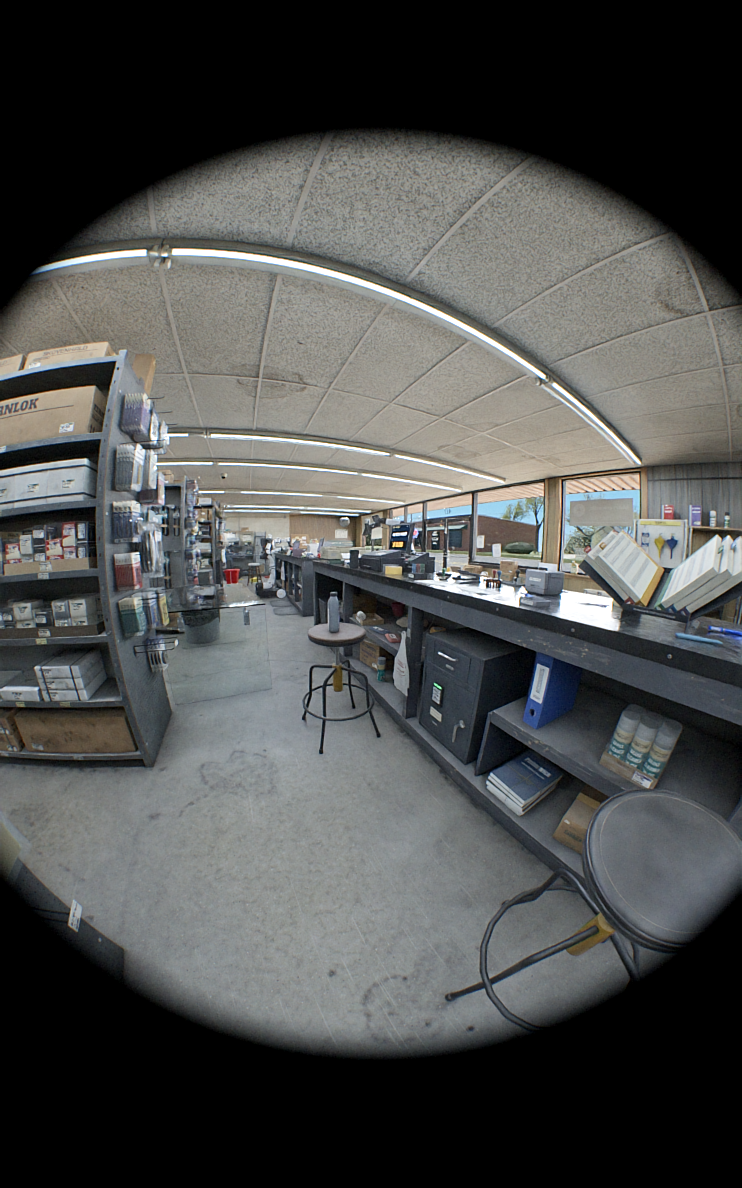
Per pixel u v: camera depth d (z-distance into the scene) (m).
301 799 1.119
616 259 0.475
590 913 0.456
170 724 1.525
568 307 0.881
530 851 0.787
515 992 0.269
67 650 1.051
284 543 11.315
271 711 1.863
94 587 1.126
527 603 0.964
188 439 2.830
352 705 1.968
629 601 0.712
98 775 0.932
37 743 0.800
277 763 1.351
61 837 0.517
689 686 0.427
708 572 0.461
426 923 0.557
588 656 0.692
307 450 3.703
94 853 0.537
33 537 0.749
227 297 0.923
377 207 0.499
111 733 1.023
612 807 0.337
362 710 1.959
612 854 0.248
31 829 0.457
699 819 0.230
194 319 1.023
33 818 0.510
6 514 0.642
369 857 0.835
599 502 3.562
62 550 0.842
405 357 1.615
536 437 2.746
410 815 1.053
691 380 0.990
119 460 0.929
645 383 1.261
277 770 1.297
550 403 1.957
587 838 0.294
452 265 0.789
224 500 7.428
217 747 1.403
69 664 0.913
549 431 2.520
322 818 1.020
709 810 0.236
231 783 1.151
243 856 0.768
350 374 1.855
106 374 0.839
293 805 1.077
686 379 1.009
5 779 0.582
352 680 2.437
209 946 0.386
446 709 1.409
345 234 0.637
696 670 0.413
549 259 0.621
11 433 0.572
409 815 1.053
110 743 1.021
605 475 3.383
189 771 1.167
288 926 0.523
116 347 1.015
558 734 0.895
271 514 10.872
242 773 1.235
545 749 0.854
